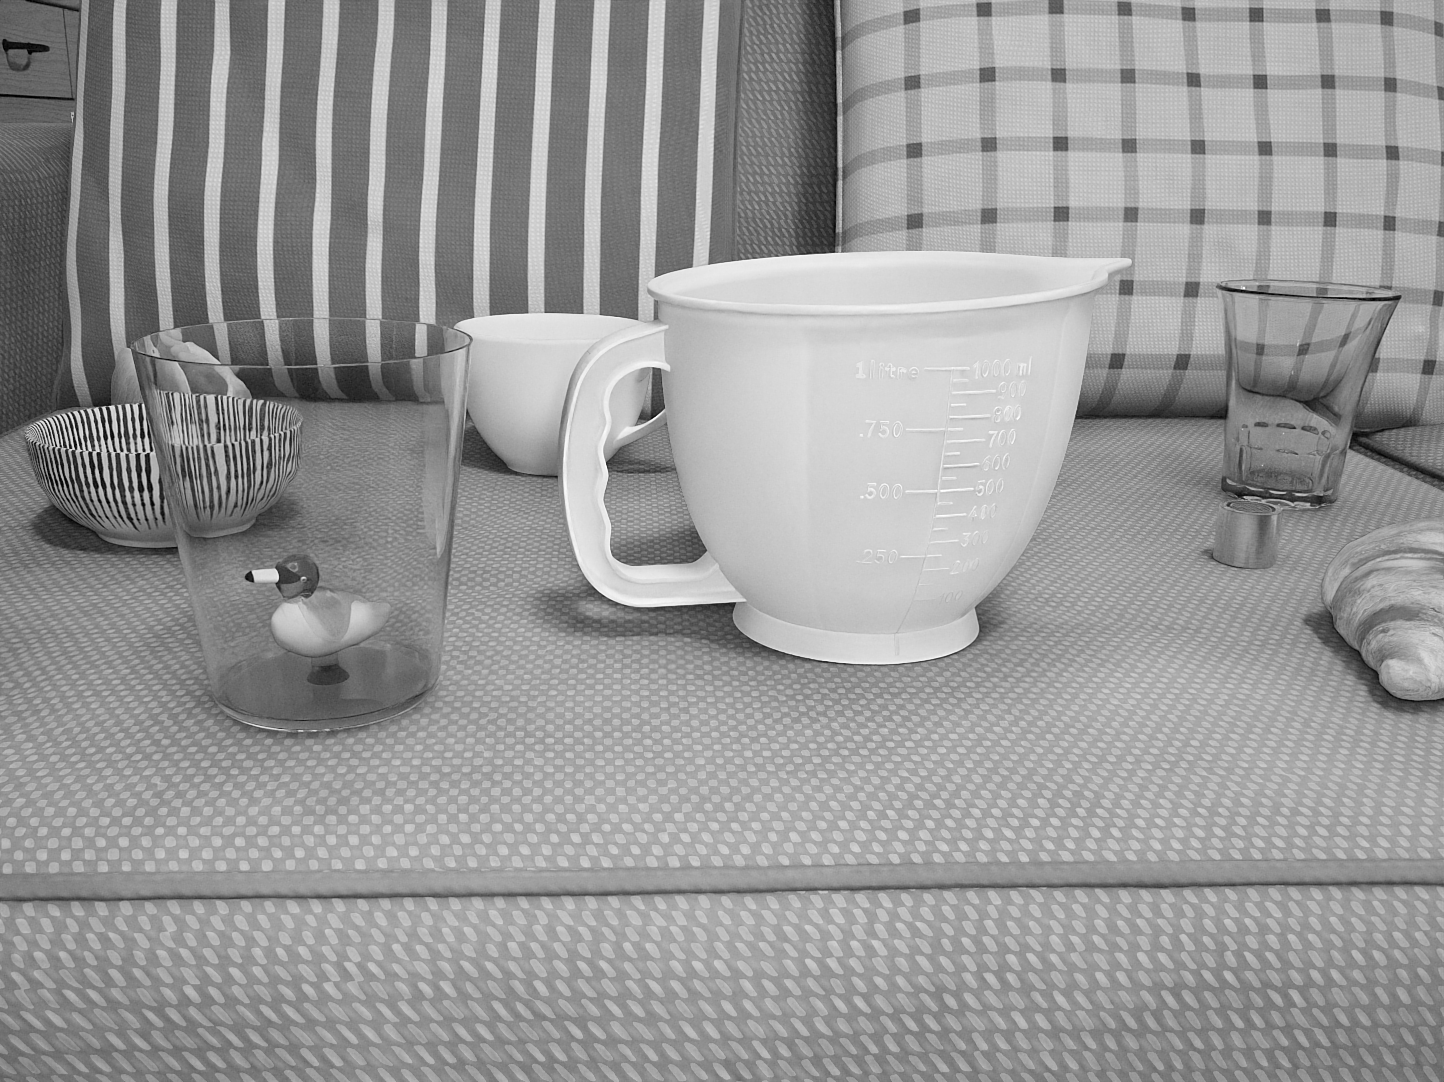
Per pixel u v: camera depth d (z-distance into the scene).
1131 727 0.402
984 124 0.783
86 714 0.393
